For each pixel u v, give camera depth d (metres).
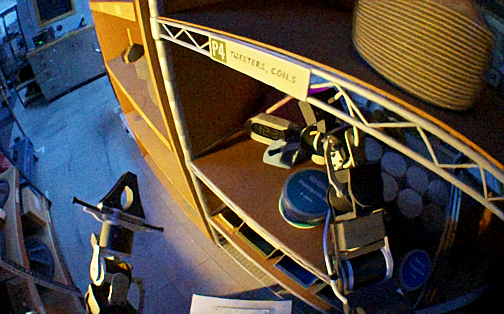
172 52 0.429
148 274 0.905
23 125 2.096
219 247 1.086
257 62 0.192
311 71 0.155
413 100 0.107
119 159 1.695
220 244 1.069
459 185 0.073
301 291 0.489
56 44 2.260
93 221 1.170
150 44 0.387
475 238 0.133
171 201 1.374
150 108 0.687
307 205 0.355
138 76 0.875
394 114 1.677
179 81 0.474
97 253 0.216
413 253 0.212
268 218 0.406
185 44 0.287
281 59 0.170
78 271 0.803
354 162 0.256
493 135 0.060
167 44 0.366
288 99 0.651
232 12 0.303
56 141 1.859
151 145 1.086
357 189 0.228
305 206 0.354
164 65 0.385
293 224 0.379
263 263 0.608
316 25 0.239
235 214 0.796
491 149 0.053
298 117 0.593
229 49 0.215
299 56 0.163
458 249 0.170
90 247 0.989
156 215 1.274
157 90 0.444
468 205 0.252
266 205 0.434
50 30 2.205
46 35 2.186
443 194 0.296
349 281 0.167
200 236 1.155
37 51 2.057
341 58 0.158
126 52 1.010
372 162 0.450
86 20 2.787
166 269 0.949
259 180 0.492
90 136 1.939
